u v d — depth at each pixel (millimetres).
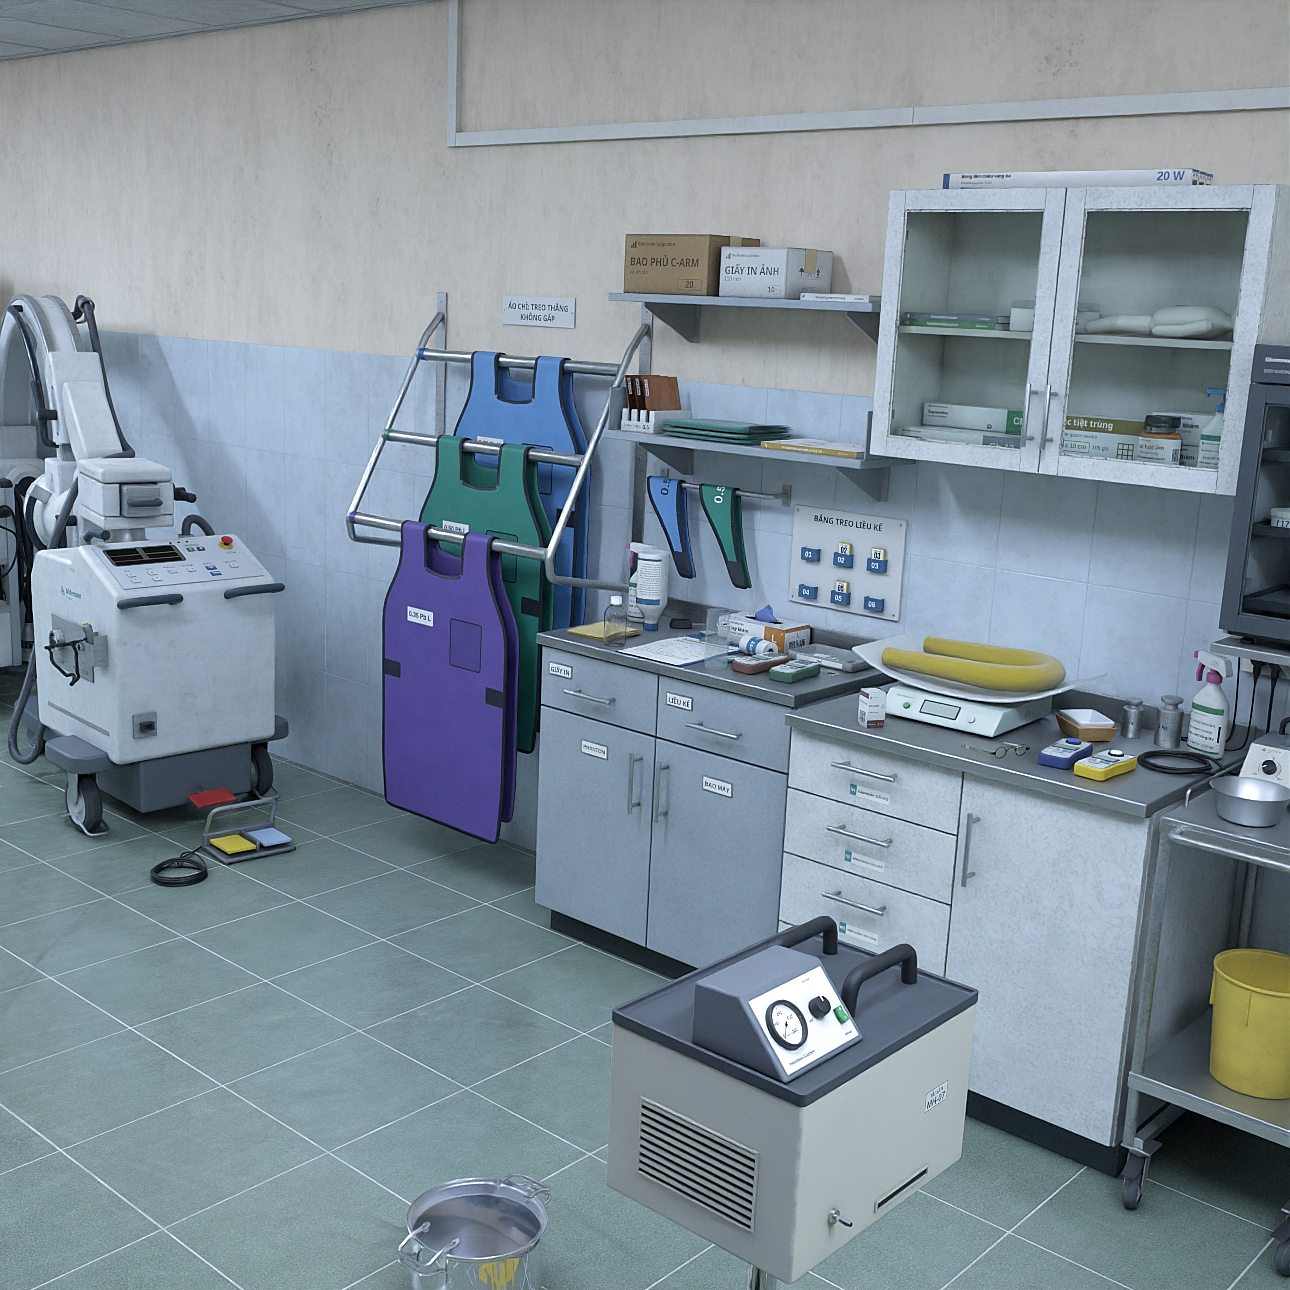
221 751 5283
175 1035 3813
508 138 4785
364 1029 3886
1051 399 3404
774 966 1919
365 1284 2891
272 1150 3325
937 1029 1991
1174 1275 3027
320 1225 3067
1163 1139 3530
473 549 4581
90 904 4586
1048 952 3315
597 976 4250
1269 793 3123
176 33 5820
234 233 5838
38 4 5327
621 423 4371
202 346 6078
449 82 4924
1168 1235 3159
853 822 3611
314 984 4125
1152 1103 3426
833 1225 1876
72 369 5792
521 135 4746
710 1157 1879
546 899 4465
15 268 6976
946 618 4006
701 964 4094
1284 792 3091
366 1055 3755
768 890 3905
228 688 5224
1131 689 3694
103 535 4975
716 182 4307
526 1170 3292
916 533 4031
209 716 5198
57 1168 3223
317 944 4377
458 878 4917
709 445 4116
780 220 4182
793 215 4152
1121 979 3210
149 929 4428
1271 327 3134
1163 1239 3145
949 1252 3069
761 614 4290
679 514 4442
